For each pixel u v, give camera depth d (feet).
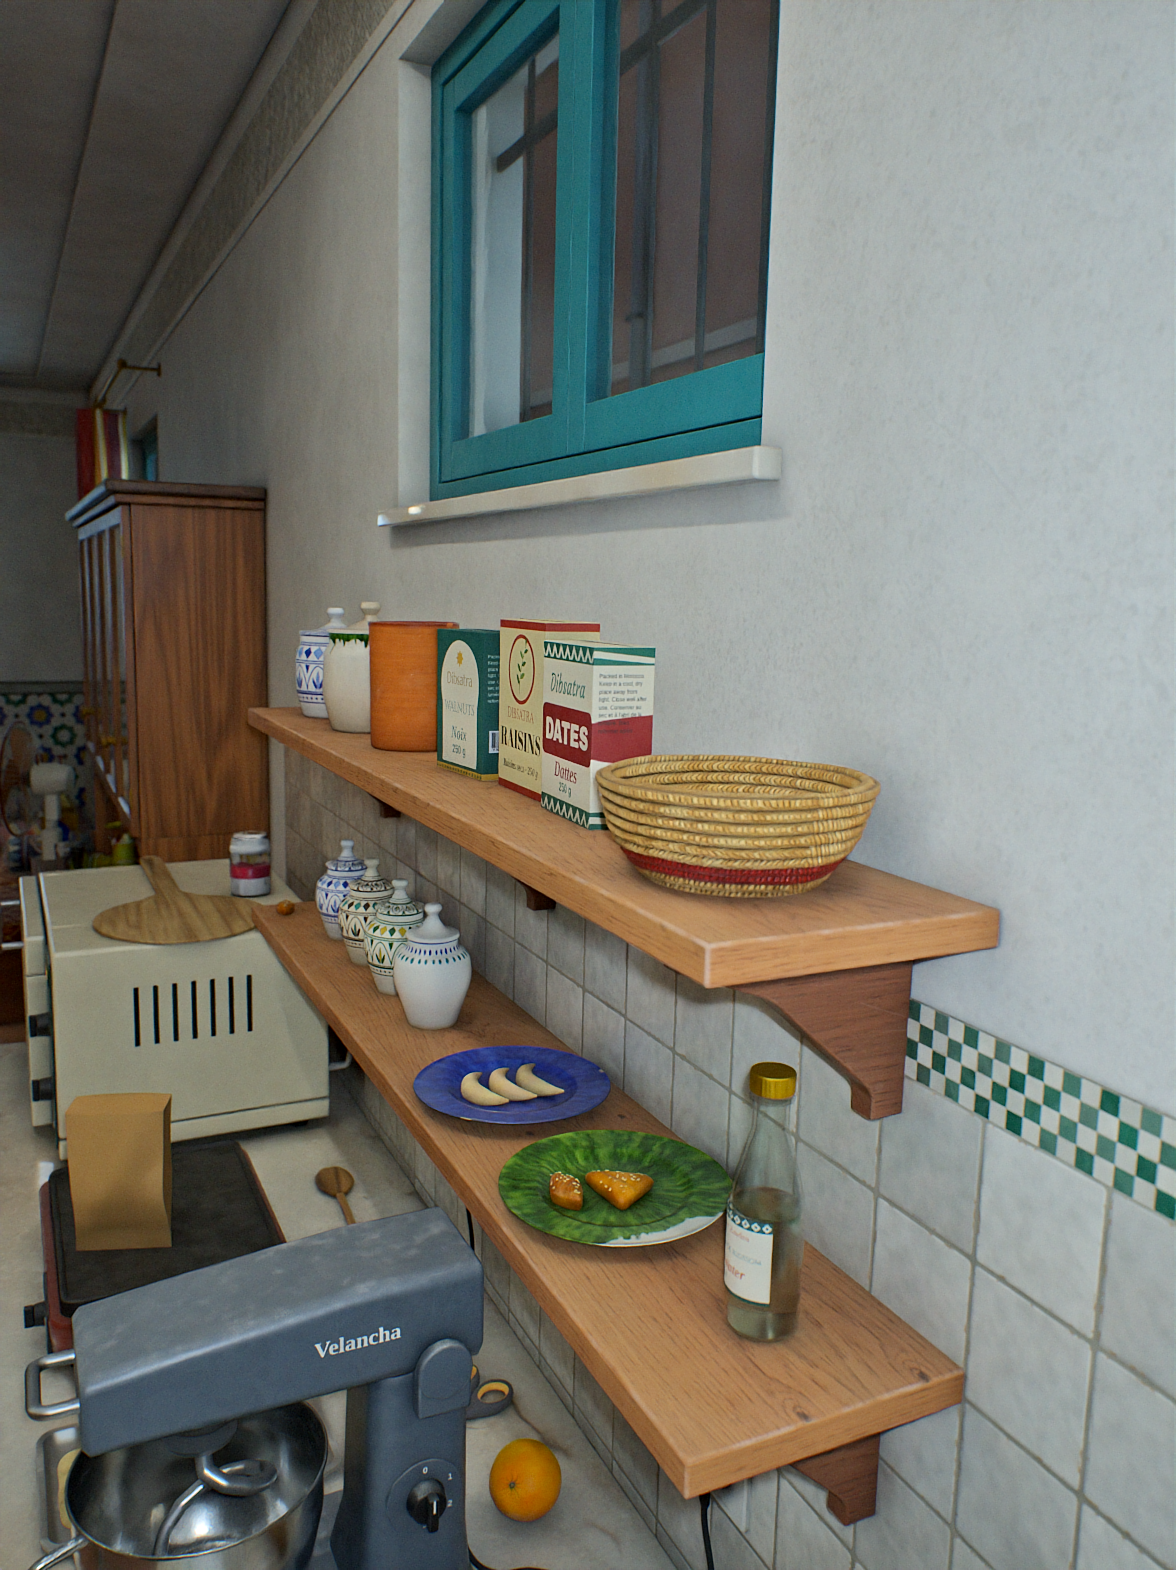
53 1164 6.546
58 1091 6.371
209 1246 5.242
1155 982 2.203
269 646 9.238
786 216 3.104
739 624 3.384
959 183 2.554
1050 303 2.351
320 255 7.345
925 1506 2.824
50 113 9.902
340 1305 3.406
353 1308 3.418
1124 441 2.212
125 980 6.430
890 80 2.731
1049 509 2.376
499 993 5.110
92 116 9.807
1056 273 2.335
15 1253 5.675
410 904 5.057
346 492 7.049
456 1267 3.568
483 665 3.982
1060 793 2.382
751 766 3.002
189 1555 3.153
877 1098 2.798
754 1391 2.596
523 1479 4.028
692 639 3.616
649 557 3.831
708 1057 3.621
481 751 4.028
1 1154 6.645
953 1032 2.670
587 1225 3.178
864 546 2.884
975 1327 2.649
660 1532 4.037
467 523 5.281
